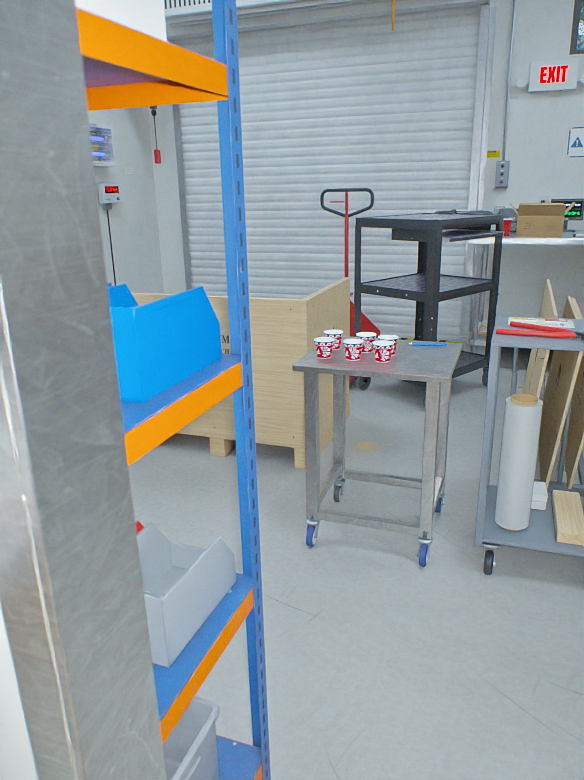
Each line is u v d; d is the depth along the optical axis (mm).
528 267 4658
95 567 556
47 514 490
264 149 5035
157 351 826
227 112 910
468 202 4618
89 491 538
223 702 1543
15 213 431
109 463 562
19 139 429
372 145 4738
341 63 4645
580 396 2667
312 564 2105
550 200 4468
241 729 1463
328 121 4790
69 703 541
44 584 503
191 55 767
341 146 4820
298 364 2001
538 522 2062
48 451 485
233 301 1002
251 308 2665
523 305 4754
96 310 525
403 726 1461
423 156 4634
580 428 2496
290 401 2740
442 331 4954
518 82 4255
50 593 504
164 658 937
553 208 3824
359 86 4650
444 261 4791
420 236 3306
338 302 3035
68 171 478
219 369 946
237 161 909
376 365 1971
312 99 4794
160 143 5361
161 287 5758
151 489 2660
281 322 2637
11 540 501
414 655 1684
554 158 4377
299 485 2668
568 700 1522
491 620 1812
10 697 589
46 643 526
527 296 4724
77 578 533
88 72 845
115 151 4935
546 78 4202
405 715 1492
